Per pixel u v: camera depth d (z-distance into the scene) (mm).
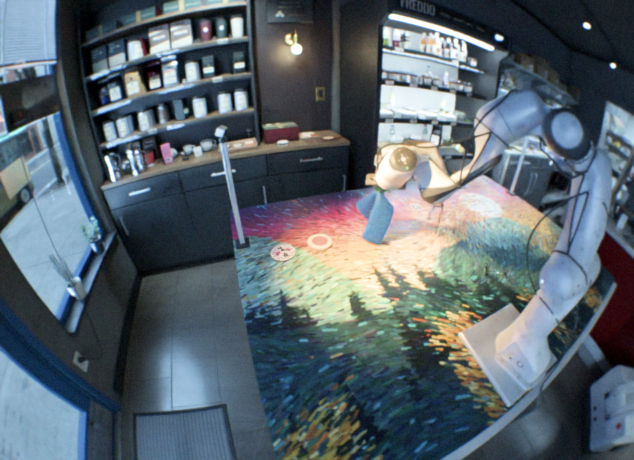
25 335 559
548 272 393
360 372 634
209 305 1753
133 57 1099
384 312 791
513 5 1415
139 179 1474
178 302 1767
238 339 1535
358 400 570
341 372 637
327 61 1682
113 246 1554
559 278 363
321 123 1998
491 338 649
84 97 1124
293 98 1811
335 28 1528
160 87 1380
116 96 1221
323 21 1464
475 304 783
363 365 650
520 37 1710
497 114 420
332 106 1942
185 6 1028
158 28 1089
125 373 1264
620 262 858
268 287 892
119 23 963
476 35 1136
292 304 830
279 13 1345
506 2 1399
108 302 1340
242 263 993
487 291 823
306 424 525
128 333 1479
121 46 1062
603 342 963
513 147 1971
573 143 280
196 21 1233
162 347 1453
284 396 586
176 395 1202
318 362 664
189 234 1846
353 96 1673
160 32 1112
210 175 1632
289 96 1793
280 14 1352
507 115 402
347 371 638
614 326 878
